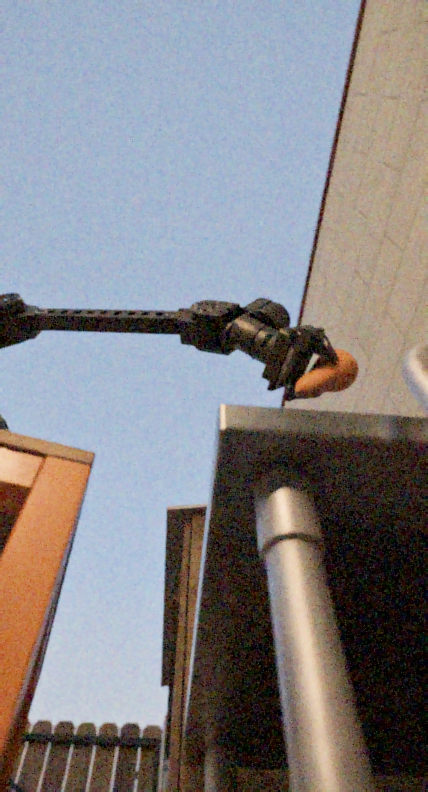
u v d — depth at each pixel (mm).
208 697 605
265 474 379
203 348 794
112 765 2789
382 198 1670
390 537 422
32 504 309
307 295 2720
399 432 370
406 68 1536
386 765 724
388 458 369
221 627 511
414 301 1371
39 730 2911
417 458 369
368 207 1806
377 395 1599
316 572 305
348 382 680
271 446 364
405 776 792
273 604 299
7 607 251
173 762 789
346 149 2142
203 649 538
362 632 512
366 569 449
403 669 556
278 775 781
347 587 466
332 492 391
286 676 258
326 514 407
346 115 2177
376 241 1700
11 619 247
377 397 1598
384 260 1615
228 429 359
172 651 1166
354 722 236
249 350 724
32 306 887
